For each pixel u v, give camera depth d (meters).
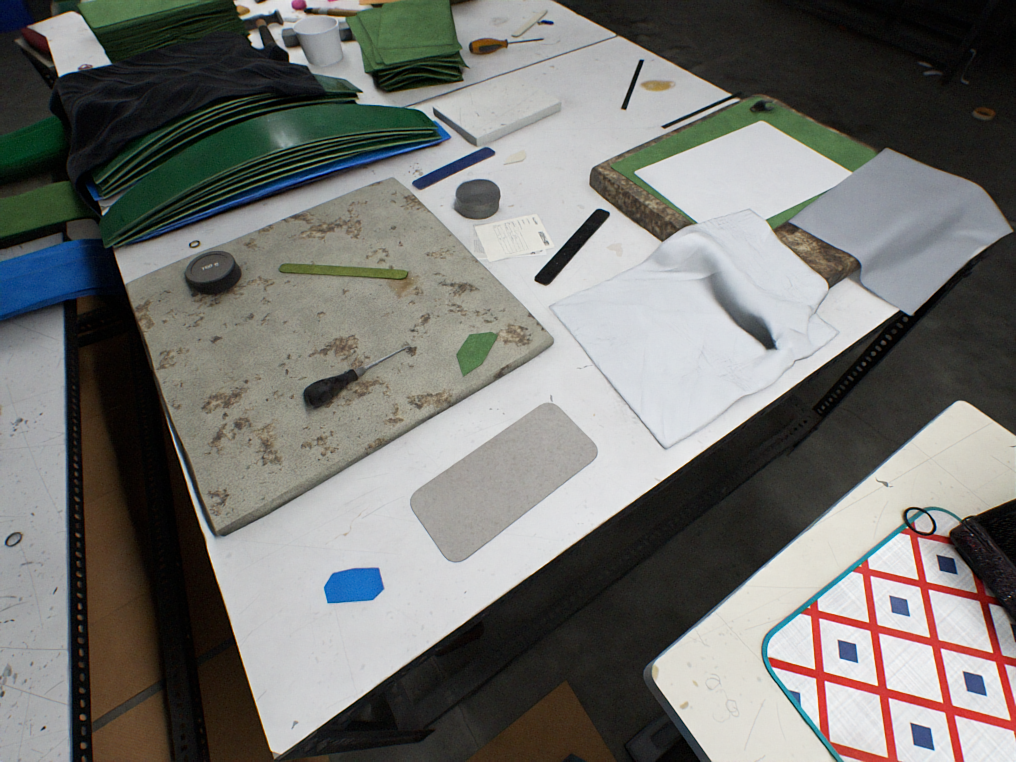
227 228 0.863
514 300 0.727
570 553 0.574
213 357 0.676
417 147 0.968
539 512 0.566
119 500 1.381
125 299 1.535
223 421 0.619
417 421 0.621
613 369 0.674
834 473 1.395
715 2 3.297
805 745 0.442
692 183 0.843
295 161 0.868
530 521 0.561
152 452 1.319
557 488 0.582
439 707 0.956
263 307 0.728
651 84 1.127
